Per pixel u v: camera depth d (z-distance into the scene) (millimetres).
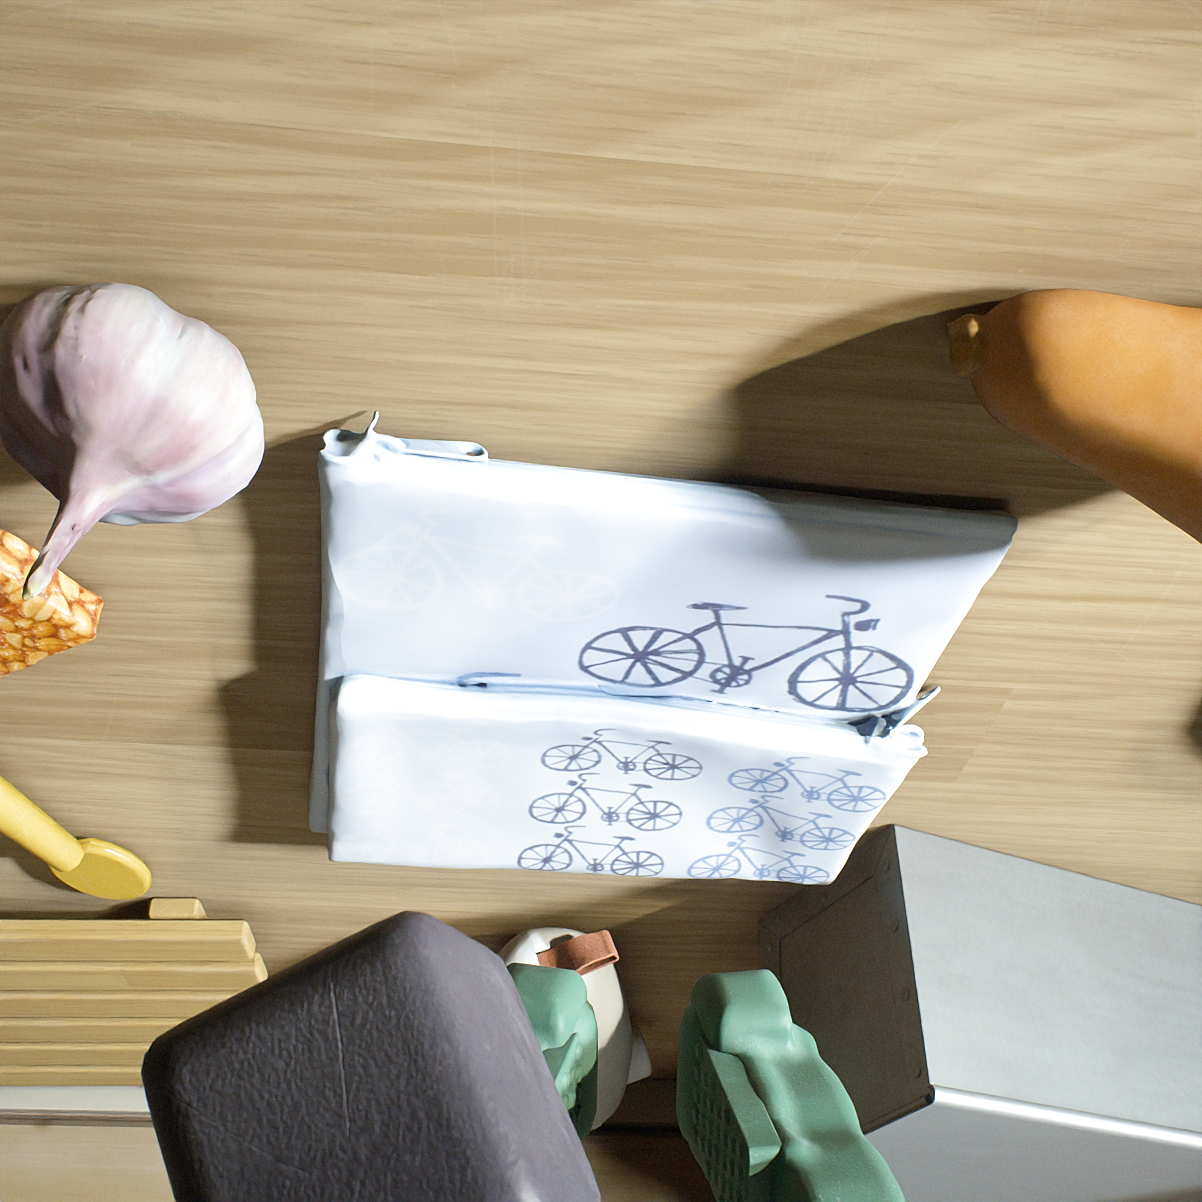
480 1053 92
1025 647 406
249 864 510
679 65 257
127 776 459
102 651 402
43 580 271
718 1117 217
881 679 403
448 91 260
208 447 285
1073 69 258
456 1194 88
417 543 347
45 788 464
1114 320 281
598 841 464
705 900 539
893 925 471
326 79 258
